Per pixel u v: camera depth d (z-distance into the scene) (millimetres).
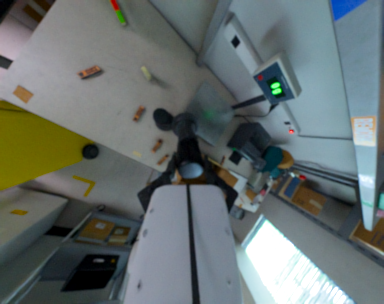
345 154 487
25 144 566
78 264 872
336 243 920
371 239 535
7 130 493
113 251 959
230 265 64
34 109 343
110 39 371
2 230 688
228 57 416
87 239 1023
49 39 321
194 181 566
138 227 1360
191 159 154
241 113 651
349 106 108
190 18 366
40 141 634
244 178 791
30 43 309
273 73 265
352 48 75
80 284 834
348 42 74
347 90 98
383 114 104
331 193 1038
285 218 1311
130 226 1317
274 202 1511
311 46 252
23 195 903
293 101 414
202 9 320
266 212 1523
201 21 354
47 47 323
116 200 1324
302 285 940
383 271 707
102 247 912
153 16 398
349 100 104
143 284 56
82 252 862
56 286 846
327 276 901
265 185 918
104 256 921
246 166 775
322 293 842
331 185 875
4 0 285
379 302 666
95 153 1078
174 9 369
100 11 346
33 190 1002
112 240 1156
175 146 549
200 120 518
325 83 300
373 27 64
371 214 311
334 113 357
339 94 302
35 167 608
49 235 1067
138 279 58
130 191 1362
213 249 69
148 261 64
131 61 407
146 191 122
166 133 518
